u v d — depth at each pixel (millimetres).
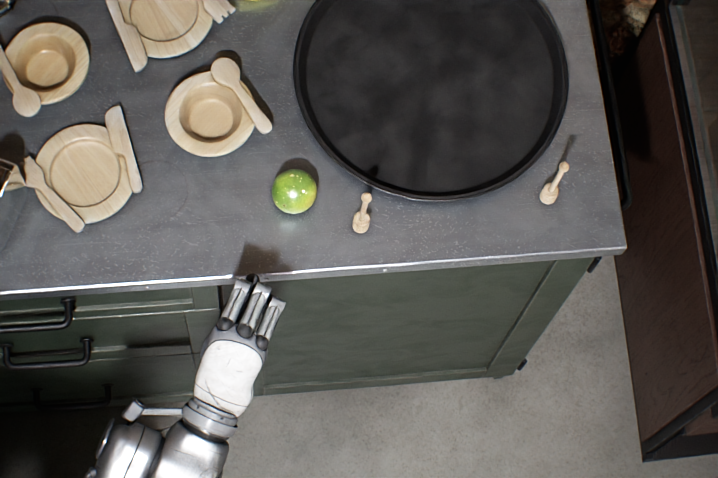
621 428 2675
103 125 1835
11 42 1832
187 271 1782
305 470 2615
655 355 2456
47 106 1839
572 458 2652
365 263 1800
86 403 2339
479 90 1878
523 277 2007
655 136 2368
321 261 1797
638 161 2481
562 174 1760
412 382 2550
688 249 2235
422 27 1901
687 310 2260
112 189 1804
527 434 2661
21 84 1814
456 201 1833
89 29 1876
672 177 2292
